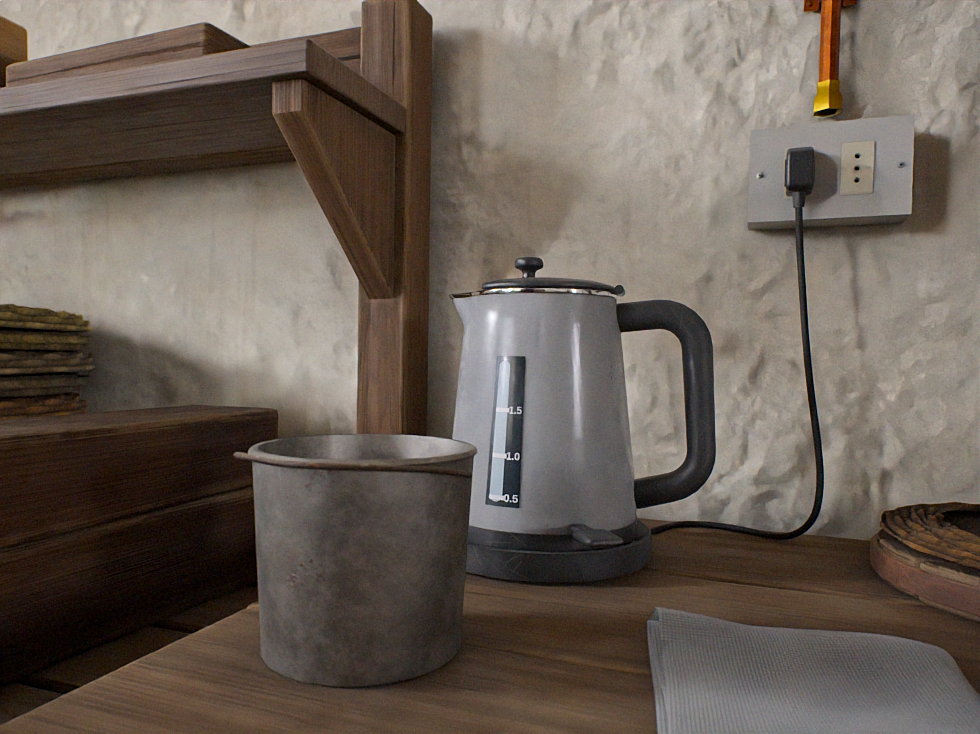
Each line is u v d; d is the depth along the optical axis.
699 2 0.727
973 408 0.648
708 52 0.724
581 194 0.772
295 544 0.349
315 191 0.679
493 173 0.808
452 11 0.823
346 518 0.342
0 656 0.516
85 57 0.768
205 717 0.320
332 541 0.343
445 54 0.827
